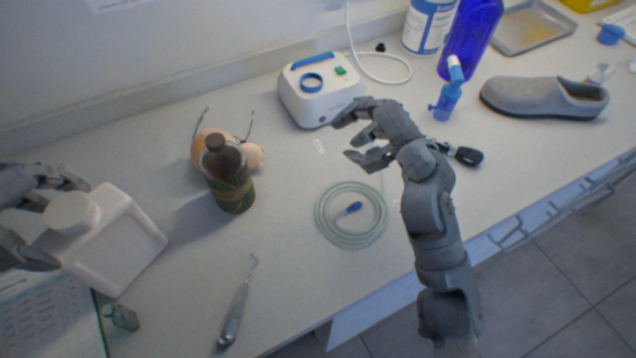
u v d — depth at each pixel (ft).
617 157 2.465
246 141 2.366
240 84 2.730
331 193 2.194
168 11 2.153
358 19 2.919
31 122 2.209
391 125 1.487
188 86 2.553
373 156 1.578
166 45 2.309
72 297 1.784
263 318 1.773
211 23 2.341
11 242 1.161
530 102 2.477
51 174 1.336
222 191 1.866
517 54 3.017
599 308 4.724
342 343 4.412
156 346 1.691
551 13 3.314
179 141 2.399
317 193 2.192
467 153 2.296
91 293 1.806
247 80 2.757
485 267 5.009
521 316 4.644
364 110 1.635
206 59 2.528
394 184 2.242
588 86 2.562
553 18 3.312
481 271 4.975
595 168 2.354
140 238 1.740
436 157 1.343
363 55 2.963
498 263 5.047
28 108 2.196
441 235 1.351
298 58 2.846
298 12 2.595
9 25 1.829
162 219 2.068
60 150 2.334
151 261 1.905
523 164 2.355
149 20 2.140
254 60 2.655
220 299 1.820
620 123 2.588
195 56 2.469
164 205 2.120
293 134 2.457
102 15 1.999
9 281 1.821
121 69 2.288
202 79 2.564
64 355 1.637
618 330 4.573
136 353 1.672
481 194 2.215
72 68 2.139
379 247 2.000
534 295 4.802
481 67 2.910
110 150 2.343
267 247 1.985
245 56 2.615
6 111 2.147
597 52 3.058
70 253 1.412
